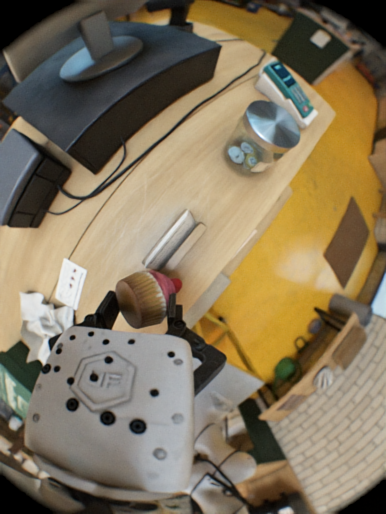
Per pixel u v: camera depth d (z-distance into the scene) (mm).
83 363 75
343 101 1118
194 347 122
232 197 269
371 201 1353
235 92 237
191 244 246
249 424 1009
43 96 108
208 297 543
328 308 1425
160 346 97
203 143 250
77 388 59
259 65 224
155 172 249
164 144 243
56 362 70
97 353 84
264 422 1120
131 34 101
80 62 99
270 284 1286
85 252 252
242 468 204
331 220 1290
